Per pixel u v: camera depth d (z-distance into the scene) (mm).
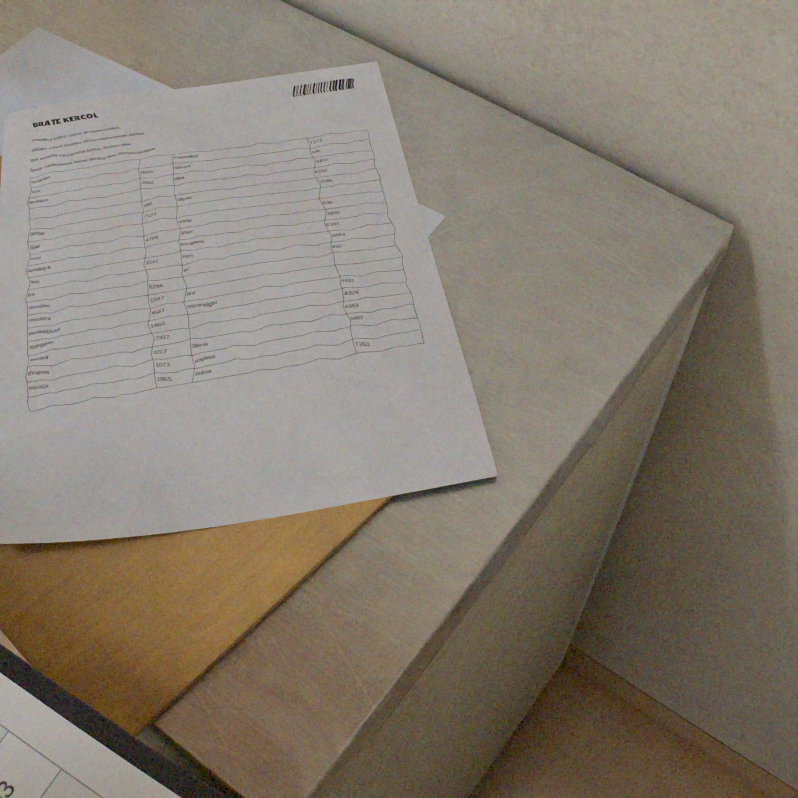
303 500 437
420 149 563
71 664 392
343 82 592
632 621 991
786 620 812
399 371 475
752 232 551
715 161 533
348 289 502
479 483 448
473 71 597
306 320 490
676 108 524
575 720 1139
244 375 471
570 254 523
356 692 394
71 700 306
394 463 448
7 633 398
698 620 905
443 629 423
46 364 472
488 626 522
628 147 564
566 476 484
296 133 567
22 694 306
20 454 444
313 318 490
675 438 731
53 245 513
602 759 1115
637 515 841
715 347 636
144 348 479
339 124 572
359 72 597
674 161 551
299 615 411
